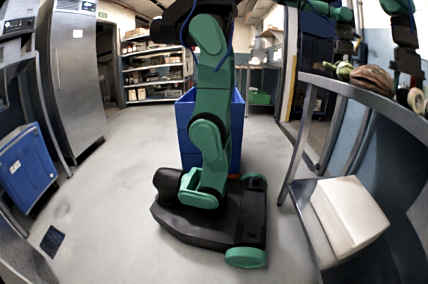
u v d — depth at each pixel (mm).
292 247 689
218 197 691
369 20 419
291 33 1721
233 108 845
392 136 473
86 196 946
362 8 420
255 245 571
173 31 402
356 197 521
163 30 403
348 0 483
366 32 496
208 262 648
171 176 748
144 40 3125
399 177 399
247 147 1688
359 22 493
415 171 287
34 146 637
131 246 677
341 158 964
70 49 880
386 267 222
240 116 866
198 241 655
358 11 450
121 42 2575
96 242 634
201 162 1030
